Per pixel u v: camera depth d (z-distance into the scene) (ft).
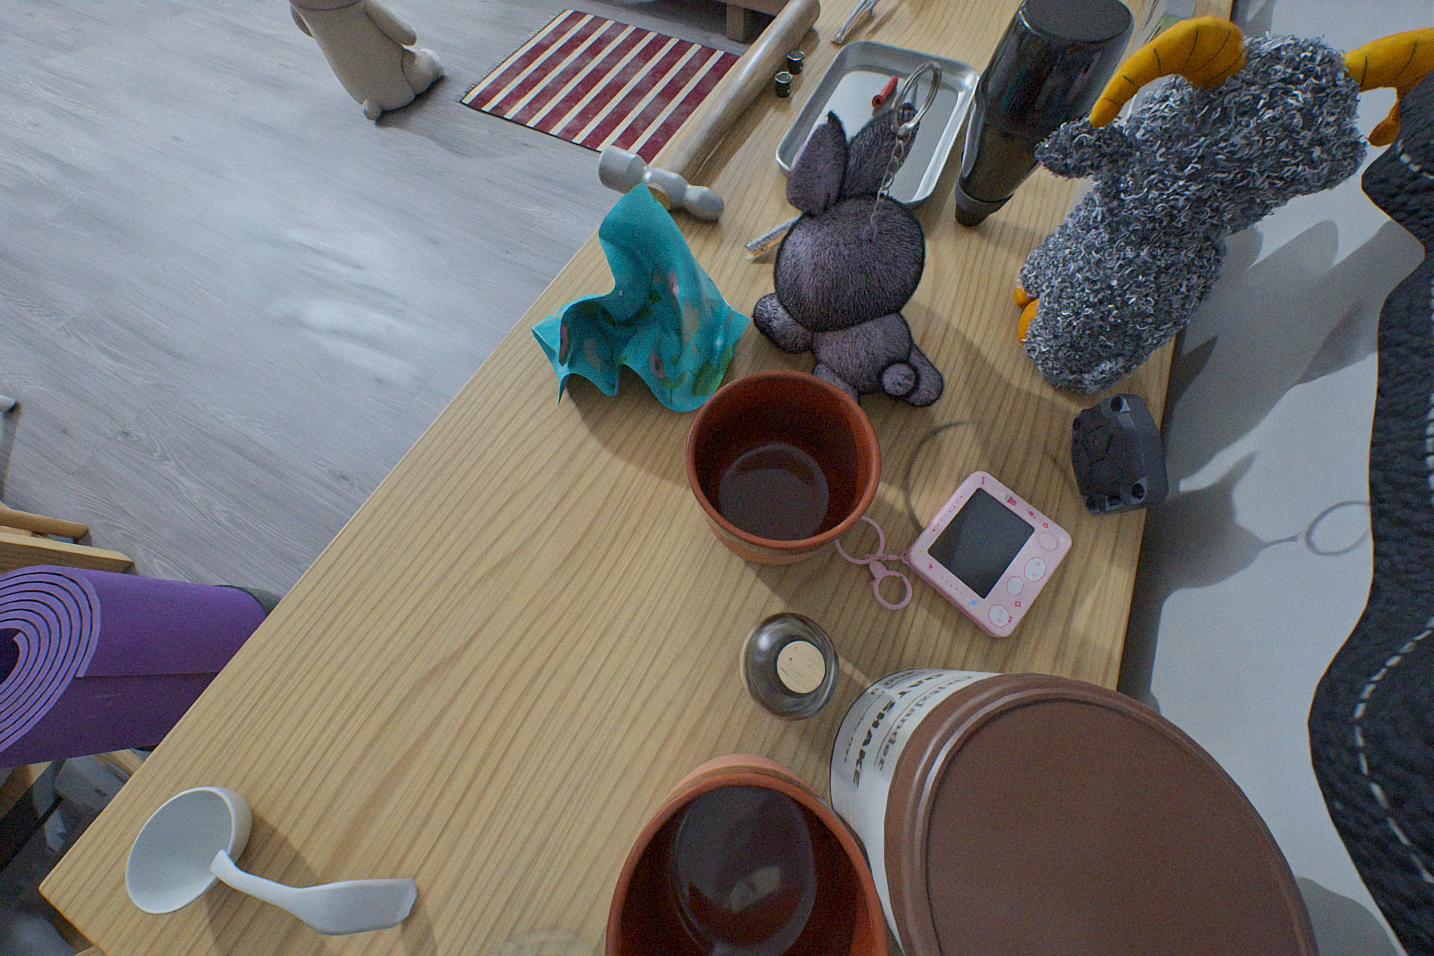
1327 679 0.248
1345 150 0.711
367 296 3.763
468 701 0.780
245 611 1.155
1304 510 0.687
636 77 4.851
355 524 0.905
